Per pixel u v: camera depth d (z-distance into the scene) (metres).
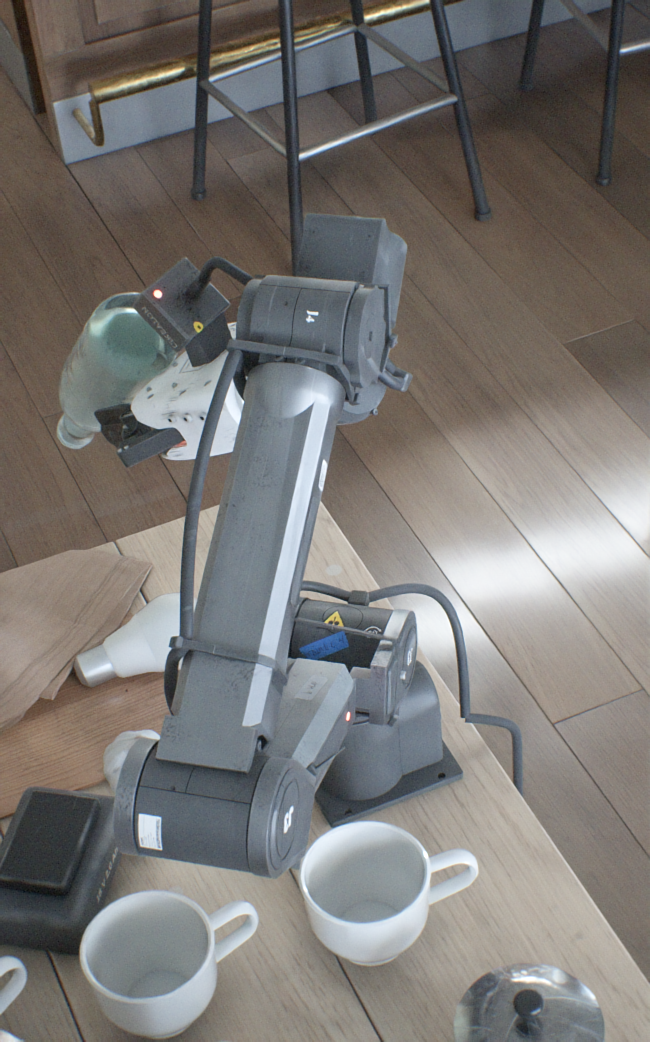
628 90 3.524
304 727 1.100
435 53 3.668
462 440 2.815
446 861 1.182
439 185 3.336
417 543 2.657
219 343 1.195
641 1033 1.151
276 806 0.941
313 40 3.271
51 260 3.263
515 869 1.249
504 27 3.696
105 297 3.167
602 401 2.855
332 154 3.444
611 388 2.877
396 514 2.706
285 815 0.957
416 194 3.322
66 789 1.328
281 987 1.196
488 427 2.832
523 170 3.350
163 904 1.182
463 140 3.145
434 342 2.999
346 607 1.231
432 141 3.448
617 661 2.458
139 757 0.962
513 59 3.644
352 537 2.678
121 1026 1.149
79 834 1.238
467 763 1.320
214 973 1.156
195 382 1.179
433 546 2.649
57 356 3.055
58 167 3.489
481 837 1.271
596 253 3.143
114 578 1.478
